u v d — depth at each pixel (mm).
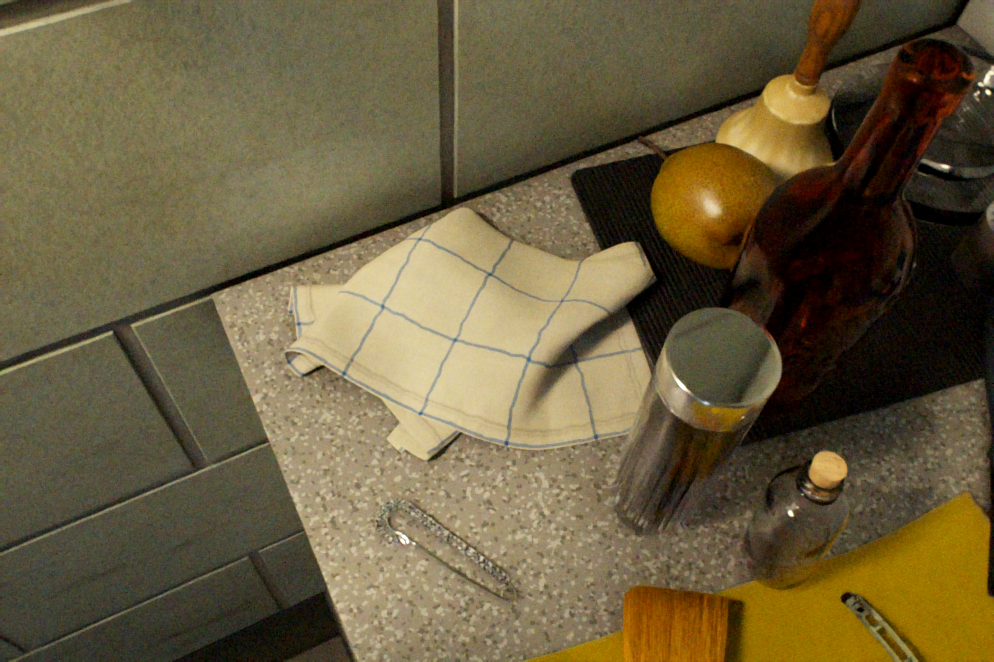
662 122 659
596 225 607
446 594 477
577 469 516
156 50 421
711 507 507
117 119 441
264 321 561
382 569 482
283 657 1299
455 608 473
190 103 454
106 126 442
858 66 700
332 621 1269
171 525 810
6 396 567
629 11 548
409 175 575
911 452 529
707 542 496
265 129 490
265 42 445
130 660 1028
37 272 496
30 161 438
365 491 505
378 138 535
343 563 483
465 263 564
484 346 534
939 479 520
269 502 865
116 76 422
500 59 530
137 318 569
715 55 623
